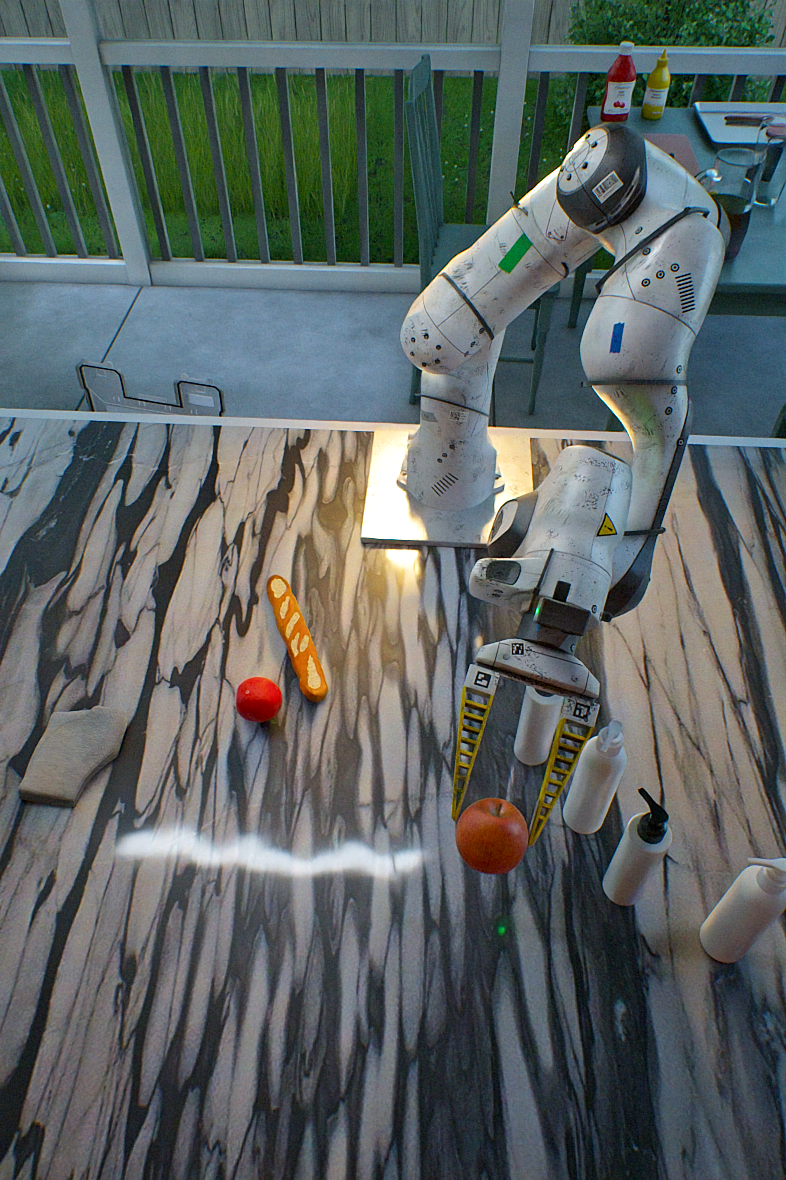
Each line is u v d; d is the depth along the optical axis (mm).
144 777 1089
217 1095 847
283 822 1045
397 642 1235
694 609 1273
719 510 1420
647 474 892
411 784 1079
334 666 1206
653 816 848
